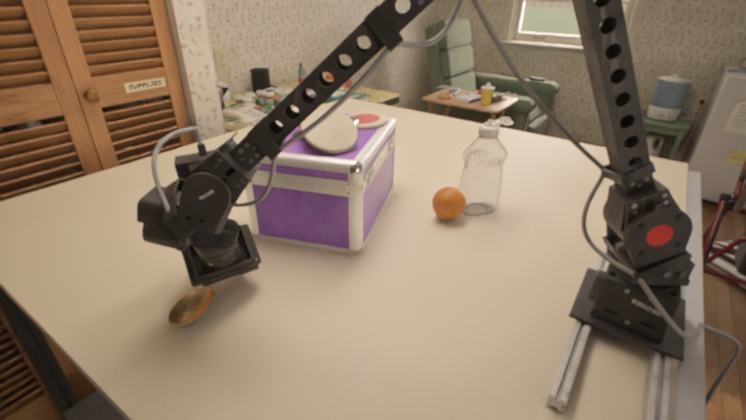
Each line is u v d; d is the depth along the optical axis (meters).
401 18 0.404
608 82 0.428
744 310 1.851
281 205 0.736
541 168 1.123
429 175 1.068
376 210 0.838
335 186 0.687
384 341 0.566
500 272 0.708
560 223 0.860
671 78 2.783
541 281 0.688
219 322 0.592
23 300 0.626
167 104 1.274
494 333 0.582
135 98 1.183
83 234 0.792
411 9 0.400
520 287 0.673
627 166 0.474
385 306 0.628
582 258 0.749
